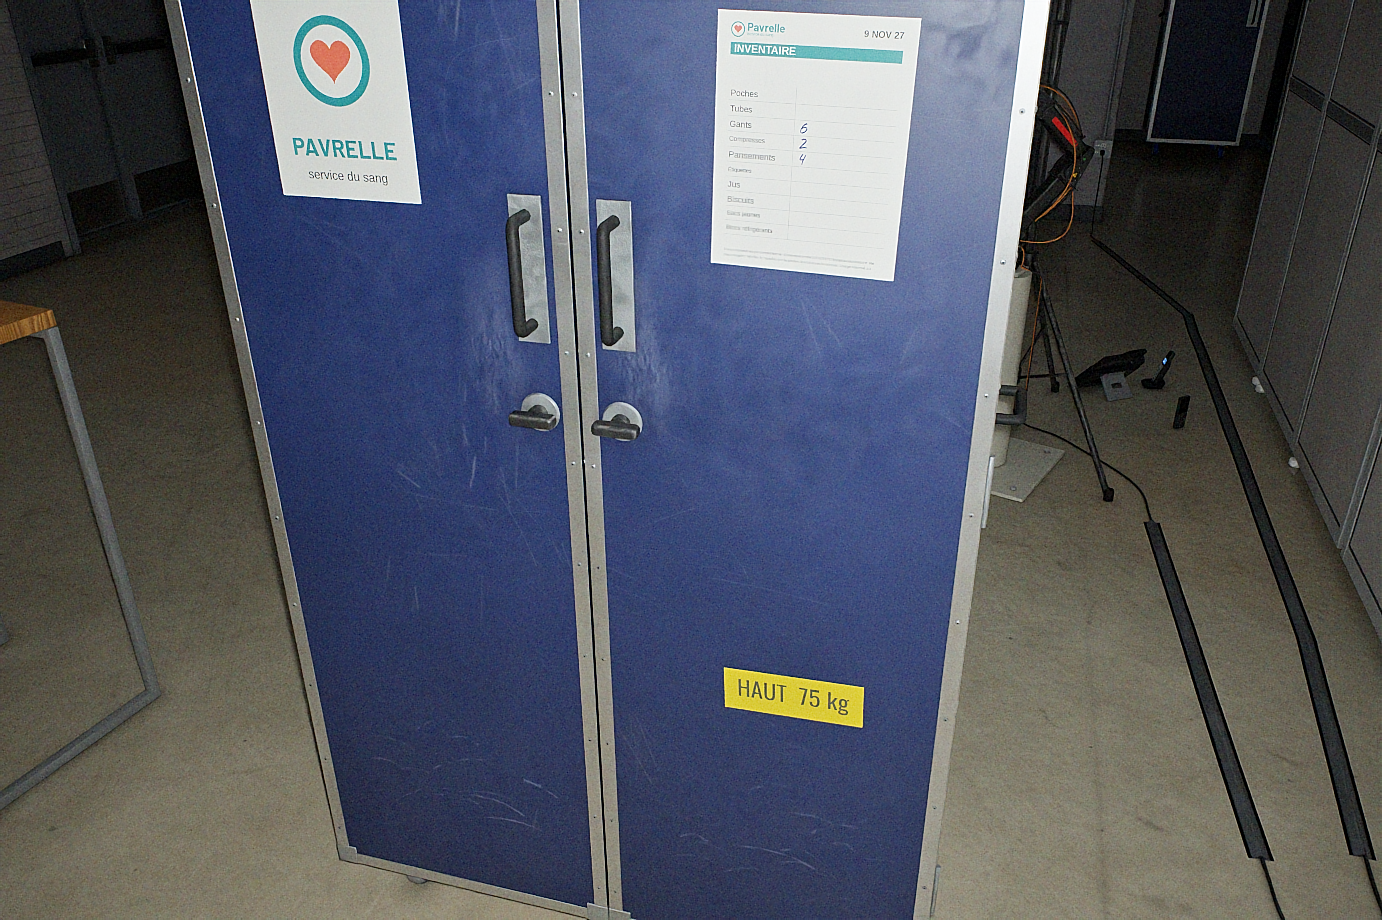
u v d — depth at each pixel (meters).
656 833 1.733
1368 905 2.065
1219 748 2.456
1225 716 2.556
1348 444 3.193
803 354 1.307
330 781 1.901
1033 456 3.770
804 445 1.359
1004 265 1.194
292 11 1.298
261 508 3.485
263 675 2.711
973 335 1.239
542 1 1.209
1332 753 2.436
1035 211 3.362
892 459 1.334
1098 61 6.350
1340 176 3.595
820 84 1.166
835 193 1.212
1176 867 2.149
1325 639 2.827
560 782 1.743
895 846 1.604
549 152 1.284
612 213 1.294
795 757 1.584
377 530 1.619
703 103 1.210
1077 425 4.029
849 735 1.538
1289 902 2.072
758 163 1.221
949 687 1.454
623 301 1.340
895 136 1.168
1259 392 4.299
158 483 3.643
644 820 1.727
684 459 1.417
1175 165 8.270
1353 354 3.247
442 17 1.251
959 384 1.269
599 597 1.554
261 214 1.435
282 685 2.675
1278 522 3.375
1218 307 5.245
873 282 1.244
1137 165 8.277
